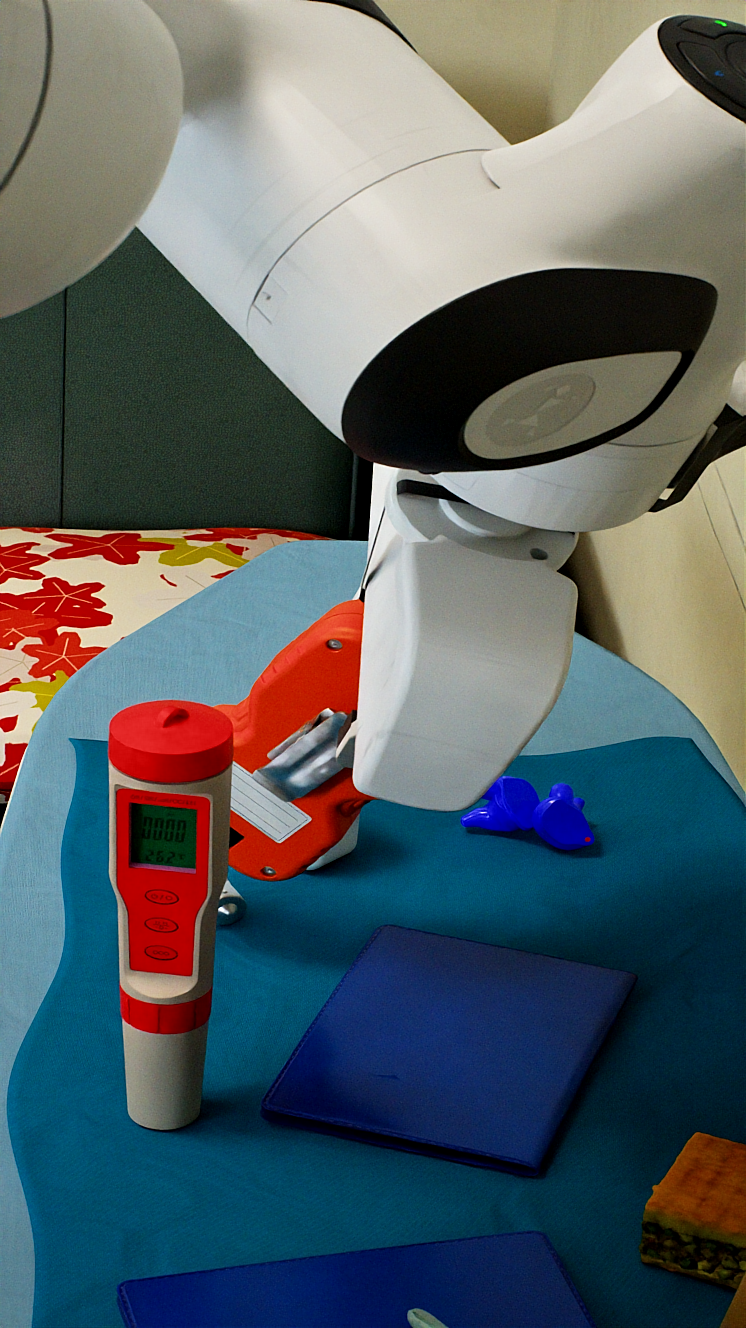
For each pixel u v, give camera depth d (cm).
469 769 103.3
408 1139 112.1
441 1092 114.6
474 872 129.5
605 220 89.1
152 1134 112.6
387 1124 112.7
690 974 123.7
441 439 89.8
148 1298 103.4
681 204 90.1
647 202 89.7
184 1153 111.8
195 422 223.3
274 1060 117.1
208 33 89.7
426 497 106.7
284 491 225.8
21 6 66.6
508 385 88.7
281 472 225.2
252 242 90.2
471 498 101.5
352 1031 117.7
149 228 94.0
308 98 90.4
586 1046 117.7
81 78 68.2
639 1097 116.2
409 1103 113.9
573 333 88.4
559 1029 118.6
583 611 215.8
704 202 90.4
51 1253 106.4
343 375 88.8
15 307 72.6
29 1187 109.5
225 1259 106.7
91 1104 113.9
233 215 90.5
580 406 91.6
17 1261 106.1
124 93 69.6
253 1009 119.9
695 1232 105.6
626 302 89.6
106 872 128.0
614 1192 111.1
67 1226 107.7
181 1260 106.5
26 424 222.5
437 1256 105.9
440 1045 117.2
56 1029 118.0
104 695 141.4
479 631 101.7
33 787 133.9
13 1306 104.0
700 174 90.1
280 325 90.1
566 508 101.2
